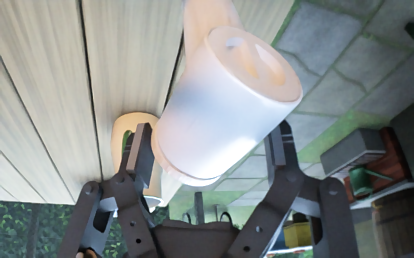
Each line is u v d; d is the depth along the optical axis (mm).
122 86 402
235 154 116
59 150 620
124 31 304
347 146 1804
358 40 942
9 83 398
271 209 88
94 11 278
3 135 557
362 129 1660
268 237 82
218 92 94
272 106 86
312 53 1092
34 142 585
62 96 429
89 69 405
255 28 279
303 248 4170
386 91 1224
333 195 81
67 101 442
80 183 838
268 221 86
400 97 1242
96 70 371
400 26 780
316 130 1773
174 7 267
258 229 89
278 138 109
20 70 370
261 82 88
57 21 290
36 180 829
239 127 99
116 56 344
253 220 89
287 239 4537
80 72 375
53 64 360
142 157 146
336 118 1595
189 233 104
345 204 77
